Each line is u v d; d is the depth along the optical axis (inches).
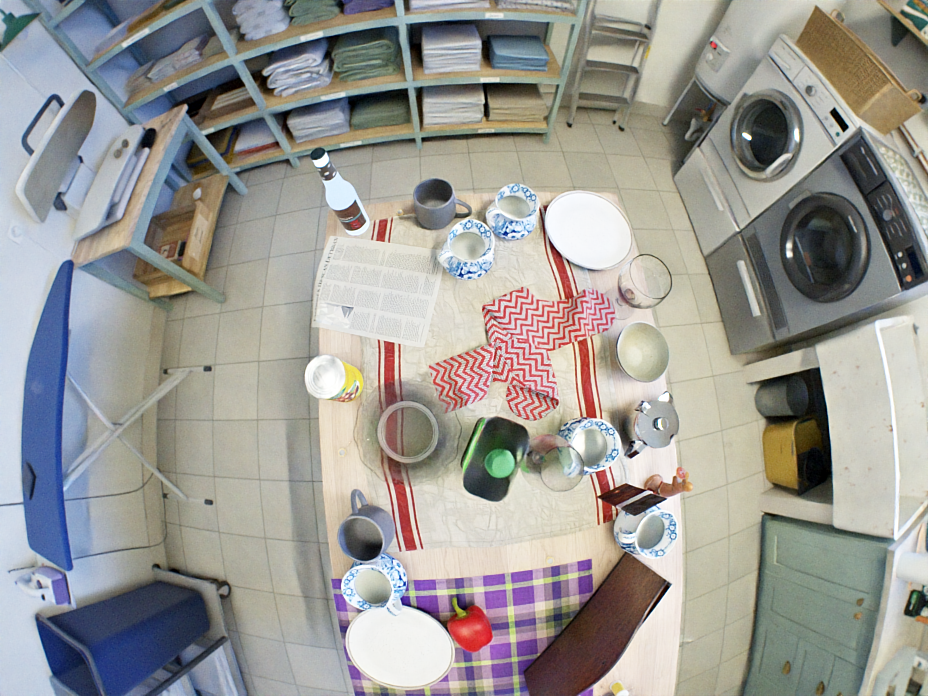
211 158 56.26
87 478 34.65
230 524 51.25
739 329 57.28
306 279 64.22
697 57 57.41
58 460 21.82
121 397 46.91
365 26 41.18
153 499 49.74
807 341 56.60
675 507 22.11
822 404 51.92
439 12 40.63
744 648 42.69
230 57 39.46
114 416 44.34
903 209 19.30
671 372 59.90
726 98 51.66
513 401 24.02
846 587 24.78
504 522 22.04
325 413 23.94
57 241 31.30
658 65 62.41
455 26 51.30
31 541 17.67
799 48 26.63
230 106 51.29
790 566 38.90
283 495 53.37
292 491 53.64
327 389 20.45
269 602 47.43
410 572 21.00
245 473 54.09
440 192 27.17
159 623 28.07
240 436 55.89
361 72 53.08
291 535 51.45
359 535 21.25
